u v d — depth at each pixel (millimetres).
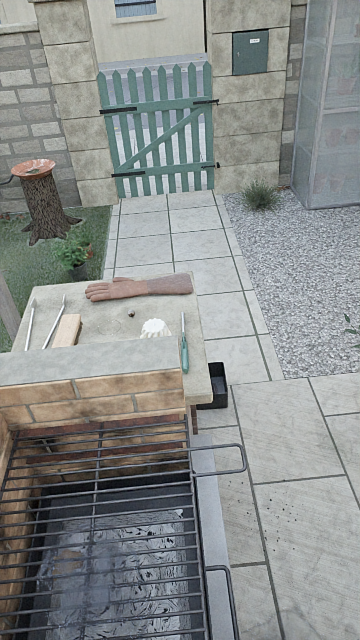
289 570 1563
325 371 2293
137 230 3706
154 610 873
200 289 2960
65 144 3794
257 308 2754
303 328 2571
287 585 1526
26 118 3632
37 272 3291
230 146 3866
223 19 3248
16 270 3337
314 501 1754
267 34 3311
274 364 2362
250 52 3381
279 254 3232
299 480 1831
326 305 2723
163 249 3422
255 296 2853
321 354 2393
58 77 3418
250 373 2325
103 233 3700
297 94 3667
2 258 3484
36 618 879
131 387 891
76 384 874
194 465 1126
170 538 981
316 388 2209
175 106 3596
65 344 1213
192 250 3376
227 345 2508
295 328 2576
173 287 1436
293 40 3408
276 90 3594
